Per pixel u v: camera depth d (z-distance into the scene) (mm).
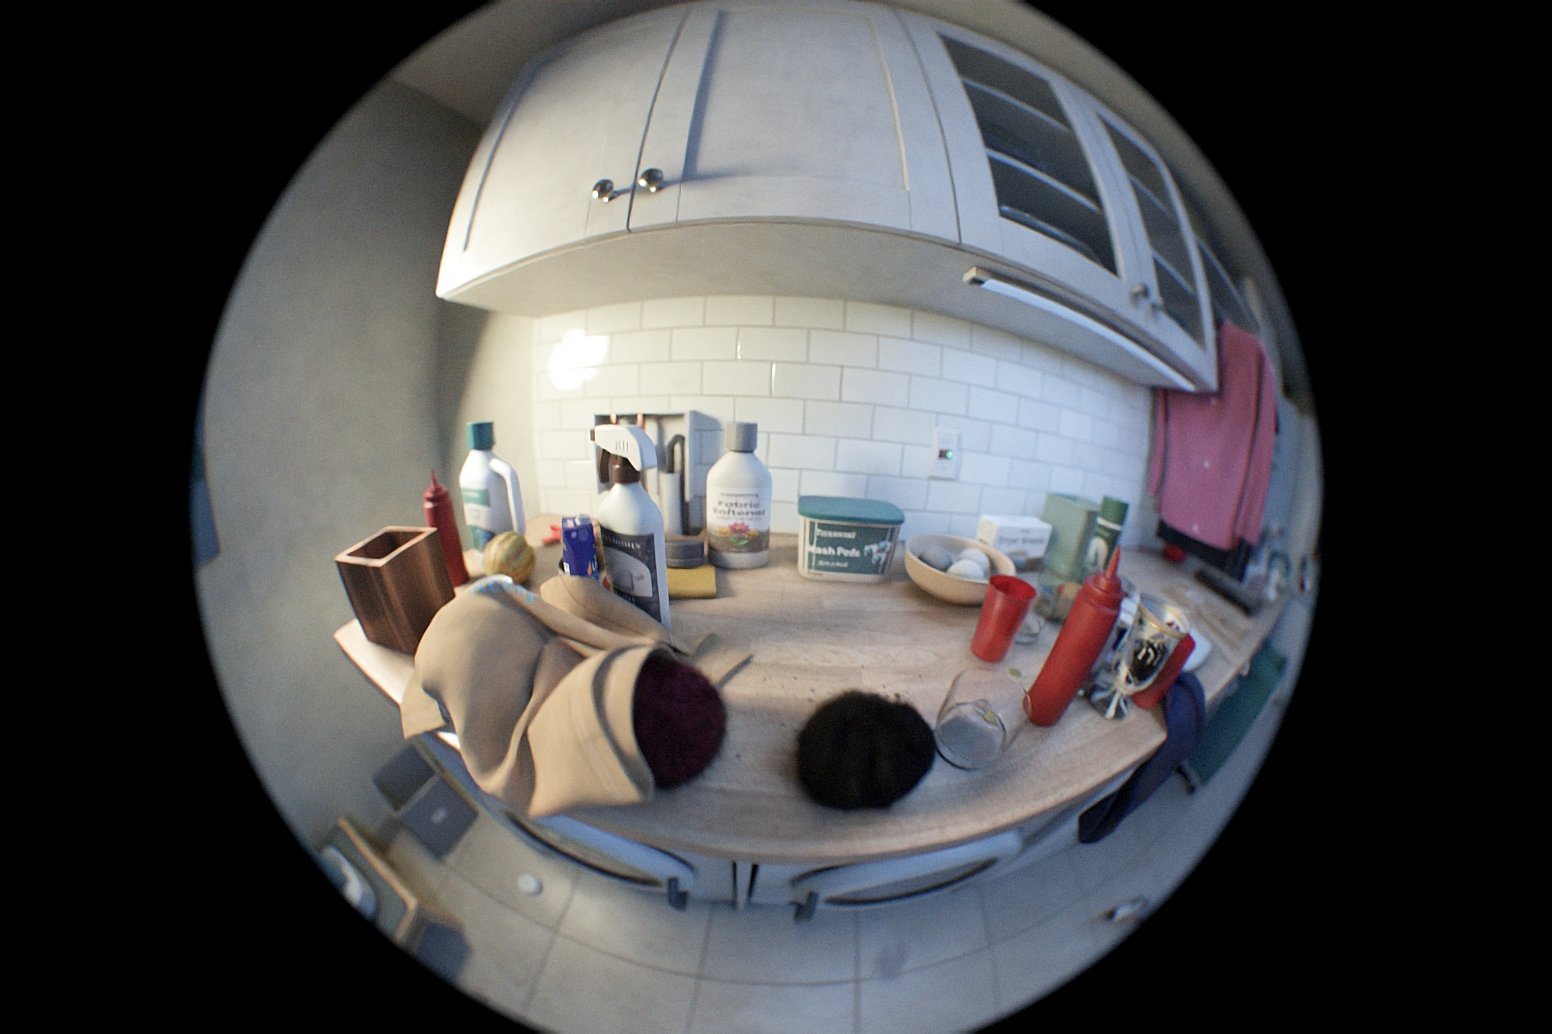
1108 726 186
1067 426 626
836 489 737
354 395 438
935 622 441
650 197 318
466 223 323
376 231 291
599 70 215
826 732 208
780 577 577
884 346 638
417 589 288
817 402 688
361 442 493
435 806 395
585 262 414
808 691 325
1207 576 362
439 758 342
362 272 318
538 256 360
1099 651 190
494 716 201
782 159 296
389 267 407
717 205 319
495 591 293
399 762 425
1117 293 265
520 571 448
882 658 374
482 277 369
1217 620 217
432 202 431
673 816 181
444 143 306
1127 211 189
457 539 431
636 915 404
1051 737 209
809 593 527
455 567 425
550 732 181
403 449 658
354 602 221
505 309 551
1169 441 482
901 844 152
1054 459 655
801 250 410
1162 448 514
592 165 304
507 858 439
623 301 643
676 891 291
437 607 326
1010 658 344
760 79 238
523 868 432
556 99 238
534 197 320
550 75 201
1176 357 268
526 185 311
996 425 655
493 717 199
